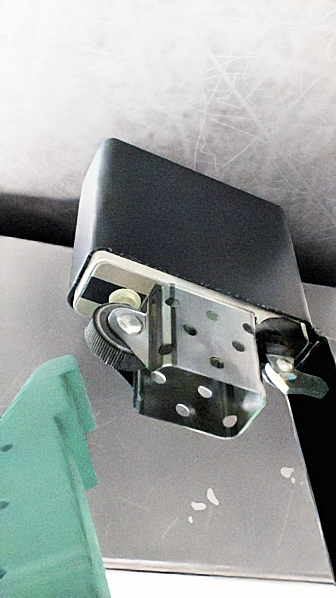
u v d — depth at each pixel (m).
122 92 0.167
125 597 0.202
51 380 0.104
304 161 0.188
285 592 0.213
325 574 0.208
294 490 0.215
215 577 0.211
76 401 0.108
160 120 0.176
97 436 0.206
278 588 0.213
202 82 0.163
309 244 0.229
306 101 0.167
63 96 0.169
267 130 0.177
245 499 0.210
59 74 0.163
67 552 0.075
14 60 0.159
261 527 0.208
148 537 0.200
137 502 0.202
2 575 0.076
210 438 0.214
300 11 0.143
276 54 0.154
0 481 0.087
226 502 0.208
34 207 0.216
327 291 0.242
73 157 0.192
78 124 0.179
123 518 0.200
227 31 0.149
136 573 0.206
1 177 0.202
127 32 0.150
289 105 0.169
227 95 0.167
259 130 0.178
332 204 0.207
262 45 0.152
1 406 0.203
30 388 0.103
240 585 0.211
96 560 0.081
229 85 0.163
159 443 0.210
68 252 0.224
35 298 0.217
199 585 0.208
